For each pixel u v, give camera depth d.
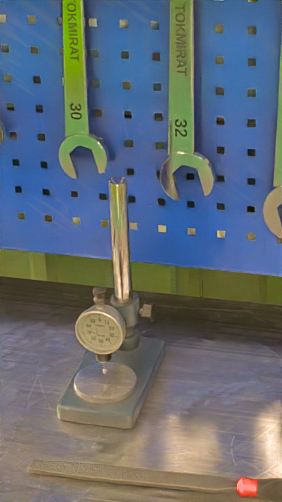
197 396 1.374
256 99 1.384
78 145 1.443
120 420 1.317
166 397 1.374
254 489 1.201
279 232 1.417
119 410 1.319
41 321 1.530
